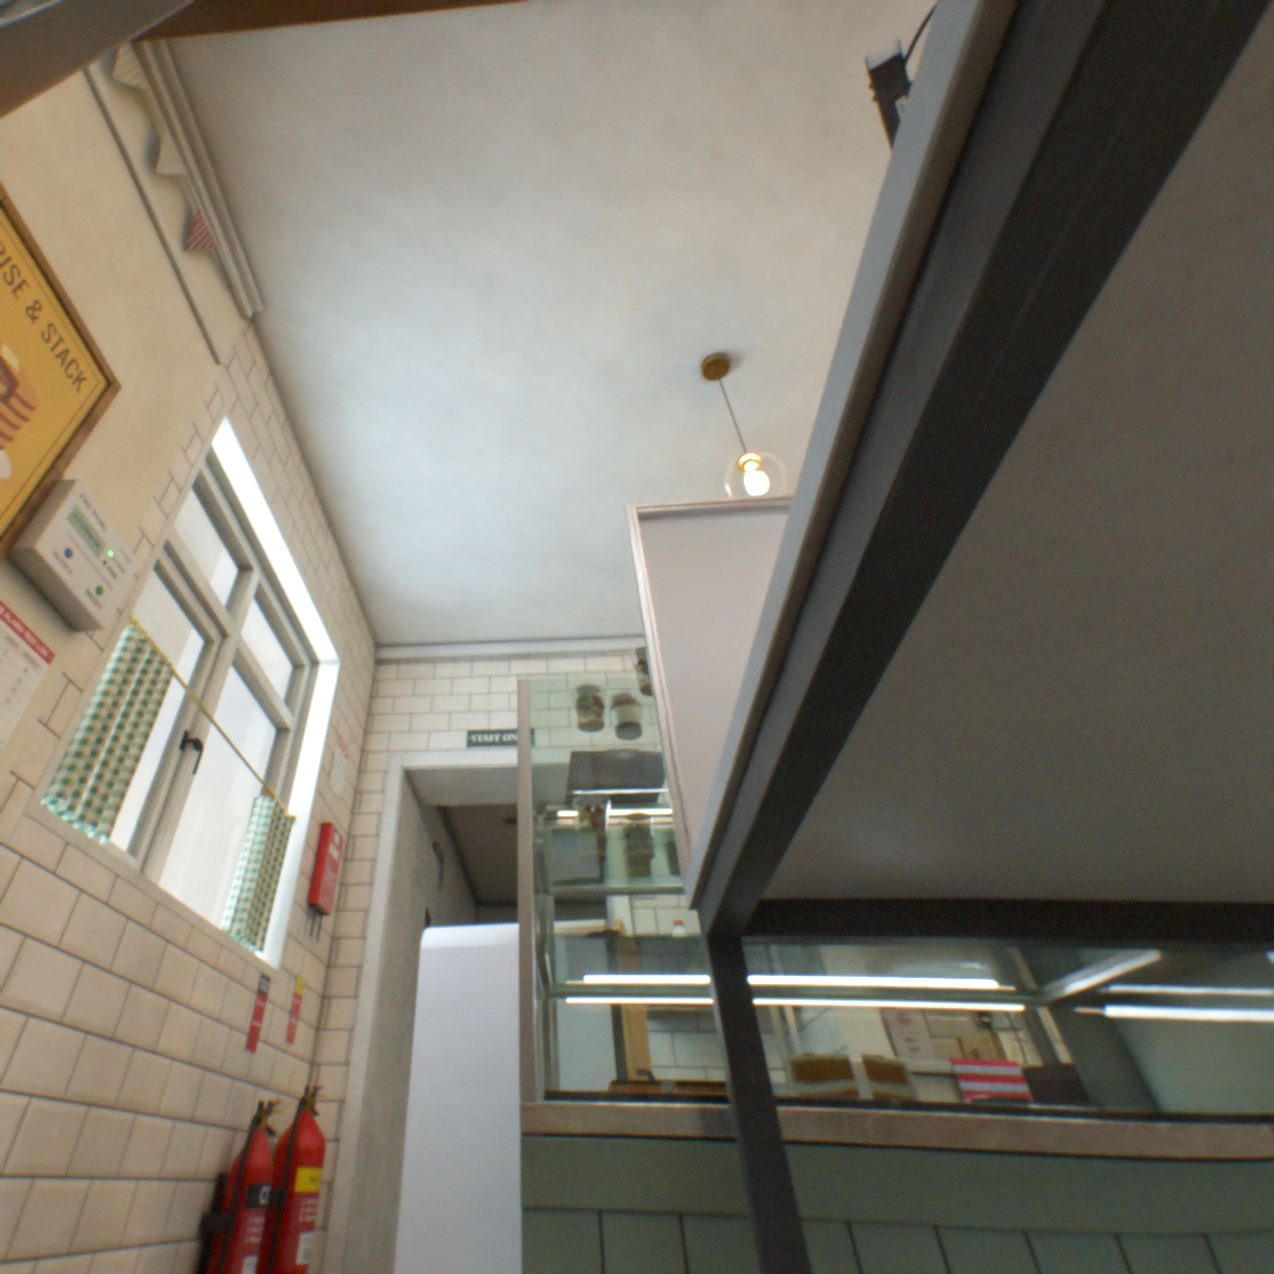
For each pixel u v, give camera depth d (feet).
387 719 11.685
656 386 8.436
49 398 4.524
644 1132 2.763
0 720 4.046
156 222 5.921
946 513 1.015
